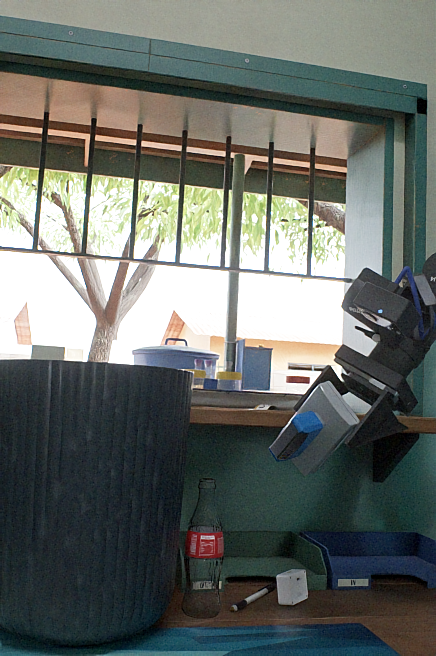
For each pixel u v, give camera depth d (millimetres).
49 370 695
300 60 1284
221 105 1248
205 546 839
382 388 787
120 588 694
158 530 733
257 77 1211
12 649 695
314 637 782
